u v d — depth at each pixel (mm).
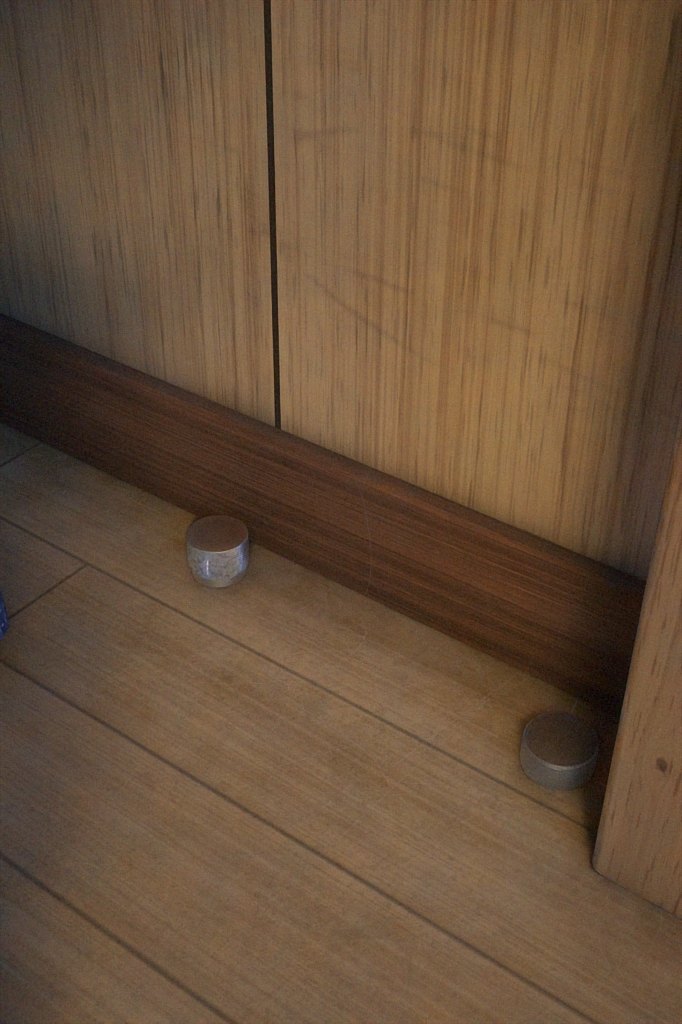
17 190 653
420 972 453
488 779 527
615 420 496
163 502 685
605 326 478
